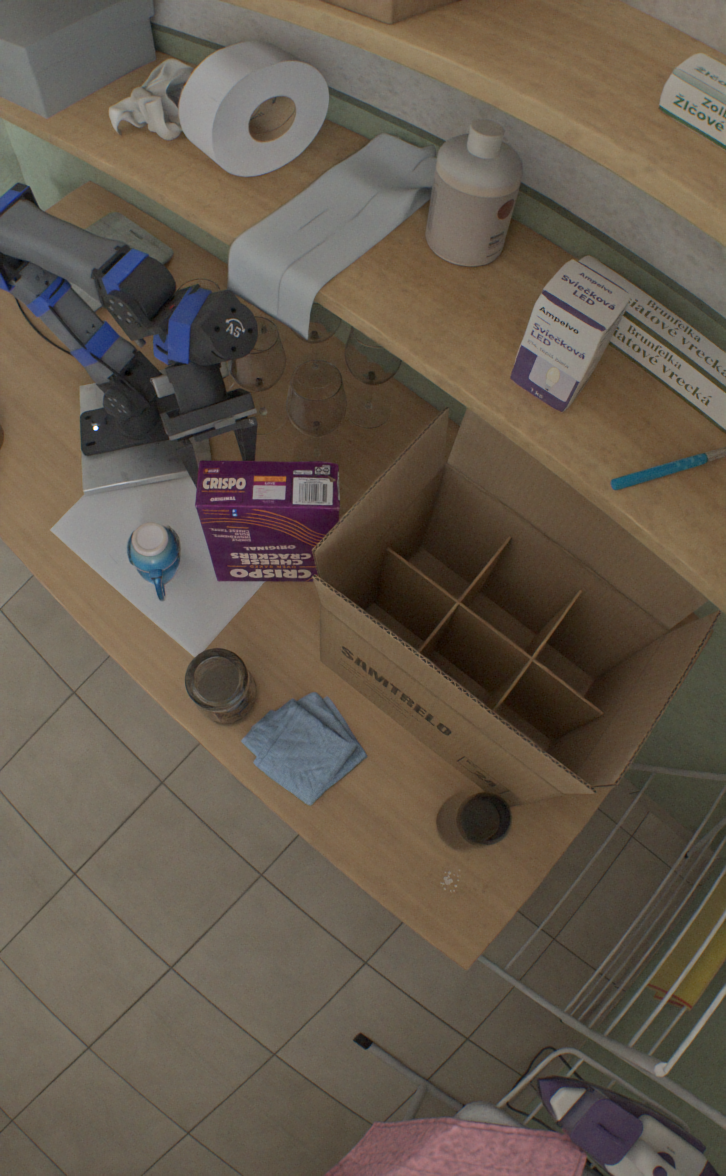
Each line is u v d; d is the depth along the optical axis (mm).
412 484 750
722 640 1003
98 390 1081
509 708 942
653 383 640
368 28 373
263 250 675
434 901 852
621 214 613
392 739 927
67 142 753
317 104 677
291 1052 1491
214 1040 1493
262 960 1578
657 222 590
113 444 1035
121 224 1222
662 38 403
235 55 601
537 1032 1521
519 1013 1541
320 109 686
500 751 706
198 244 1230
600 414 622
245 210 701
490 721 618
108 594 982
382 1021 1531
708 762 1311
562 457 604
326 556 672
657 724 1360
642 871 1680
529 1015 1539
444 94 636
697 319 643
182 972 1555
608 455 607
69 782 1714
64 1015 1487
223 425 782
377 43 380
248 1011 1527
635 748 592
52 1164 1325
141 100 691
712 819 1490
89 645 1847
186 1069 1457
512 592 933
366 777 907
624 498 592
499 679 884
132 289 686
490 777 820
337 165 722
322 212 702
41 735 1753
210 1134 1391
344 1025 1524
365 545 741
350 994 1555
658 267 631
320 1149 1388
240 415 789
